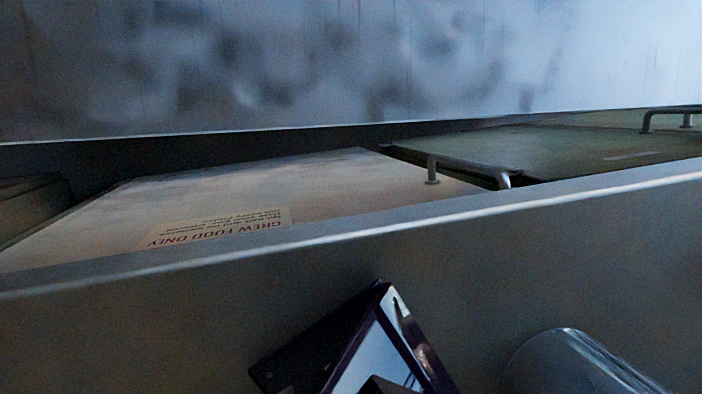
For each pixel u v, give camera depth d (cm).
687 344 25.6
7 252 43.9
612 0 33.3
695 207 23.5
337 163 78.9
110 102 27.9
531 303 22.7
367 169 68.3
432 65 31.6
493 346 22.8
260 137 103.5
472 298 21.9
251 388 20.5
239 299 19.4
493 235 21.3
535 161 54.0
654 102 36.0
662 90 35.9
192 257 19.1
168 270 18.6
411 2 30.3
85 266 19.7
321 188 57.5
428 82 31.8
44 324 17.9
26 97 26.9
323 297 20.2
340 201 48.7
